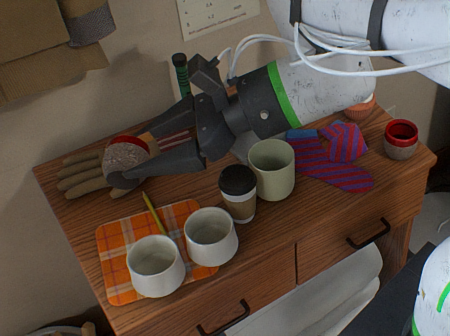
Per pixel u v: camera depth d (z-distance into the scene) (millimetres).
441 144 2187
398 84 1797
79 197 1137
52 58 972
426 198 1807
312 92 851
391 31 635
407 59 635
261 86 858
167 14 1183
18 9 877
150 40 1196
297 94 851
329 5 706
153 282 953
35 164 1211
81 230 1086
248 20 1312
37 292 1428
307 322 1397
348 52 609
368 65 870
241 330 1350
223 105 878
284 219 1114
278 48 1416
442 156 2217
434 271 791
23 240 1309
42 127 1169
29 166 1205
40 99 1131
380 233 1240
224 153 887
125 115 1270
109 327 1674
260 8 1312
